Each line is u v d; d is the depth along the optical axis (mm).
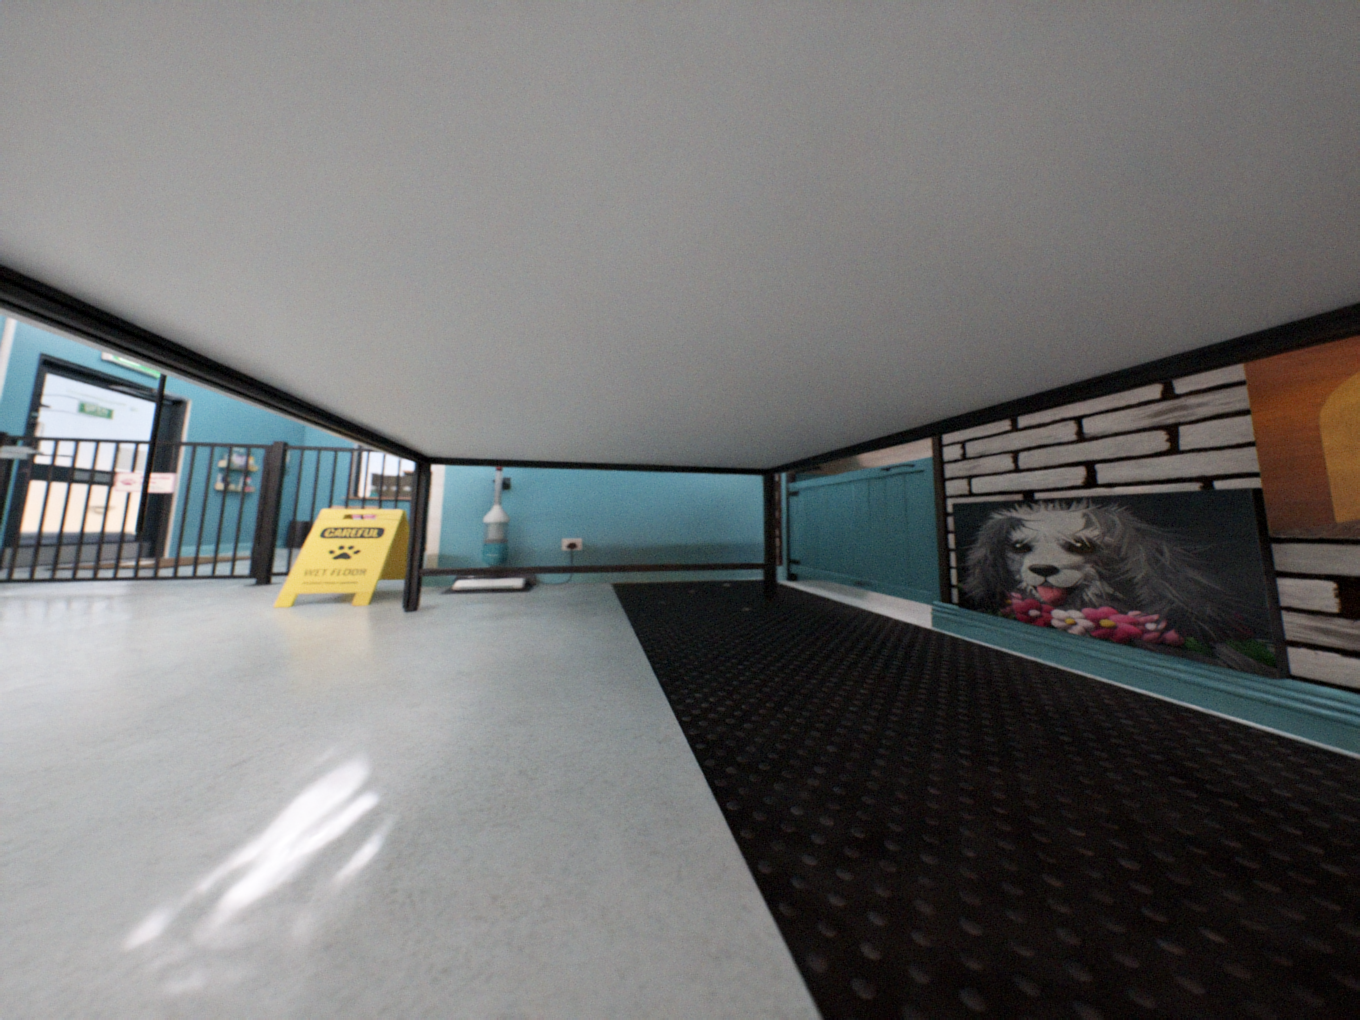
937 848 373
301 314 445
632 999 255
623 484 2142
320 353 548
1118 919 306
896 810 421
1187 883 337
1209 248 332
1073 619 827
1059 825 402
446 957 279
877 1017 245
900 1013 247
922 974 268
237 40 192
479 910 313
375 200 287
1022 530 929
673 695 701
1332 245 328
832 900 320
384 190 278
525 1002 253
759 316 445
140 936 292
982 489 1053
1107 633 773
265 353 549
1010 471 991
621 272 368
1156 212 294
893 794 447
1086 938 292
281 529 4555
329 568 1497
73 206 293
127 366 2944
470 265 359
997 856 364
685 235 320
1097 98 216
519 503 2028
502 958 278
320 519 1599
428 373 620
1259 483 623
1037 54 196
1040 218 300
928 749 536
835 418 872
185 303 423
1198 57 197
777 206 290
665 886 334
